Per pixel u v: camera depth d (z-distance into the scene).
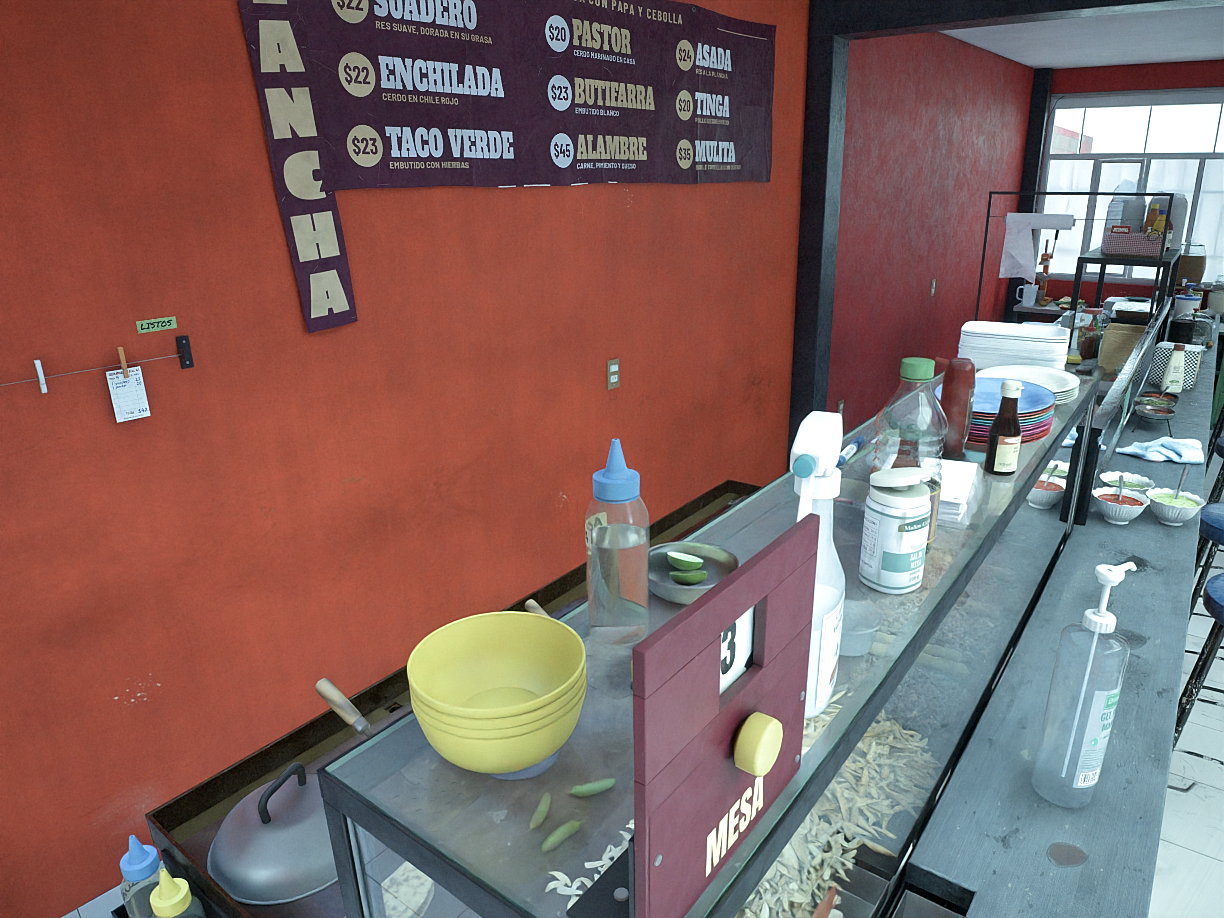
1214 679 2.954
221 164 1.895
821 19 3.655
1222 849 2.185
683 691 0.409
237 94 1.888
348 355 2.264
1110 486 1.970
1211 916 1.979
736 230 3.592
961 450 1.170
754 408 4.032
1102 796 1.044
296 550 2.265
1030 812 1.023
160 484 1.943
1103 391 3.317
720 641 0.433
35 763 1.843
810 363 4.172
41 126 1.606
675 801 0.425
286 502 2.211
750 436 4.059
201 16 1.789
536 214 2.684
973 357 1.749
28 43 1.557
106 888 2.030
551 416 2.940
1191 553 1.722
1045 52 5.539
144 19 1.704
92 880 1.998
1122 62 5.943
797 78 3.718
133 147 1.745
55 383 1.726
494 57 2.415
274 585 2.234
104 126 1.693
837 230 4.073
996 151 6.015
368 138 2.158
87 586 1.860
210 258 1.923
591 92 2.747
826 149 3.813
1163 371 3.123
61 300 1.702
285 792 1.044
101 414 1.810
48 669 1.828
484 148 2.458
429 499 2.591
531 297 2.745
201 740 2.157
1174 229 4.486
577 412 3.042
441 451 2.588
